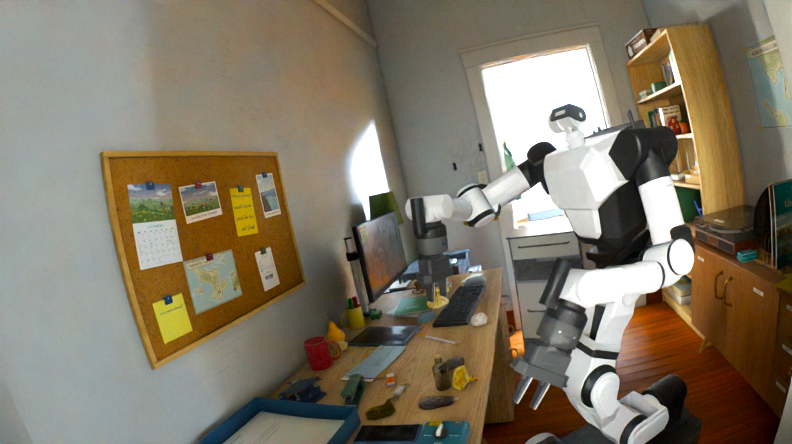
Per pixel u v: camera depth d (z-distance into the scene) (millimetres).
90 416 514
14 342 412
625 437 992
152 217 799
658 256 716
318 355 1181
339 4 2331
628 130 777
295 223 1450
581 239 1057
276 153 1375
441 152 2890
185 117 972
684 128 1835
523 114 5237
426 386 965
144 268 747
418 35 2845
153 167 825
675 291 2246
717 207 1621
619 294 645
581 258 1925
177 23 957
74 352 531
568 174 970
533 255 2104
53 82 566
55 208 558
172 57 935
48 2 533
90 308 596
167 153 872
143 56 828
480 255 2883
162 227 825
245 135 1240
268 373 1098
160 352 730
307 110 1702
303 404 886
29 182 505
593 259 1060
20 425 360
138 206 763
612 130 997
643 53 2061
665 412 1008
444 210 1006
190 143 982
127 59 774
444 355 1137
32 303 470
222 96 1144
